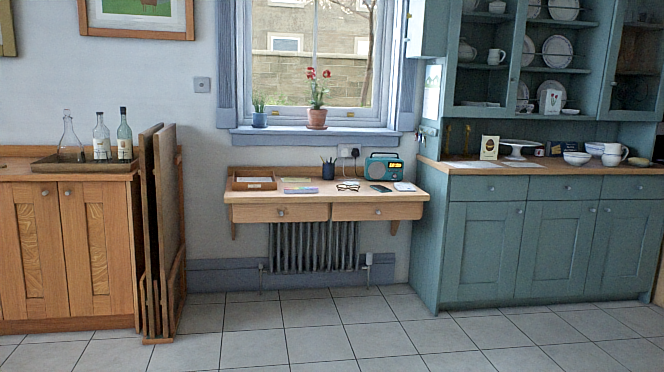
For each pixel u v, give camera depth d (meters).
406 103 2.895
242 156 2.811
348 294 2.994
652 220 2.861
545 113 2.808
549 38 2.954
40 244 2.261
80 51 2.528
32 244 2.261
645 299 3.009
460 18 2.528
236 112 2.747
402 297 2.979
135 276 2.379
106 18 2.499
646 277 2.953
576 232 2.790
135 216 2.371
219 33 2.613
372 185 2.654
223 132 2.759
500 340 2.518
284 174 2.863
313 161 2.895
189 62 2.638
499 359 2.343
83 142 2.636
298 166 2.878
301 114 3.035
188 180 2.787
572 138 3.162
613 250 2.870
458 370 2.241
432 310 2.777
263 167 2.830
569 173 2.656
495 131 3.051
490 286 2.764
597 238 2.820
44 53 2.500
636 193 2.795
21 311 2.318
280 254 2.869
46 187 2.206
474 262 2.716
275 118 2.991
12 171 2.217
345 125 3.072
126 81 2.603
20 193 2.192
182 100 2.678
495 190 2.624
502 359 2.344
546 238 2.765
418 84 2.900
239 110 2.931
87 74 2.560
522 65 2.927
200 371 2.164
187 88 2.668
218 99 2.690
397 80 2.872
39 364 2.174
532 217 2.707
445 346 2.441
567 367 2.296
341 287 3.091
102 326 2.476
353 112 3.090
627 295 3.043
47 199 2.219
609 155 2.746
